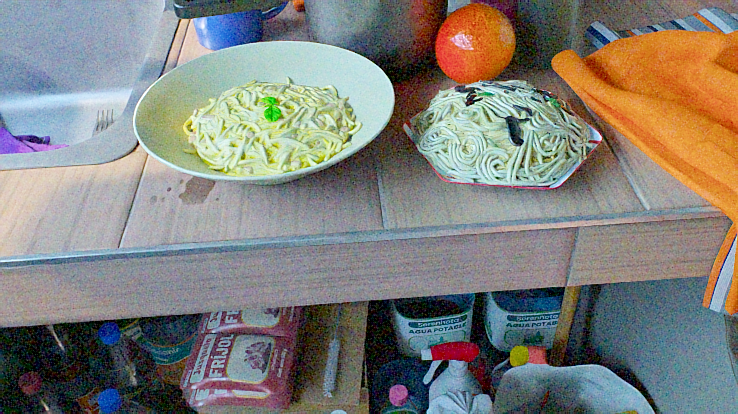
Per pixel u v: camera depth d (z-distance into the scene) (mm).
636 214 522
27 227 537
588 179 559
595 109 631
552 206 535
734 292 553
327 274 540
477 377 1314
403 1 619
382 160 589
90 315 551
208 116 589
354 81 621
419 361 1433
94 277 524
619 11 801
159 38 781
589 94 641
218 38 745
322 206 544
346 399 1108
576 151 550
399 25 634
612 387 1069
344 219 531
